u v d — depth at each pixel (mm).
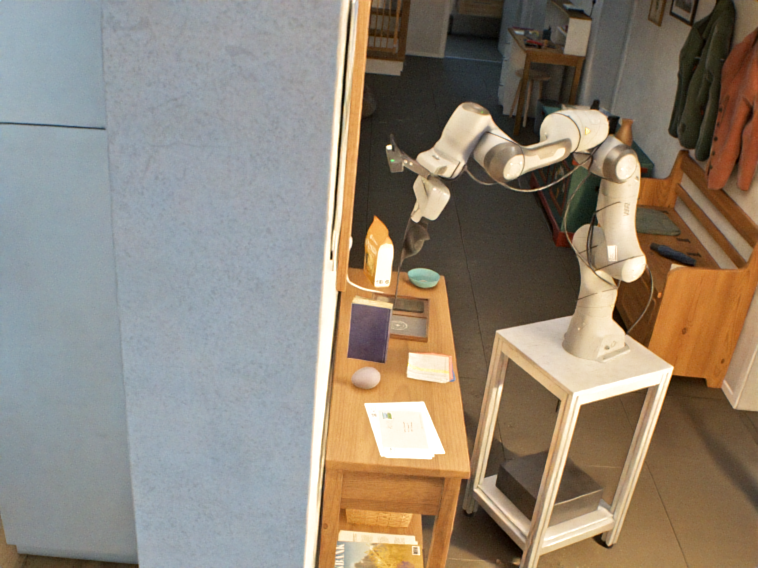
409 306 2732
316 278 1228
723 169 3997
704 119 4344
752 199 3929
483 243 5351
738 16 4167
